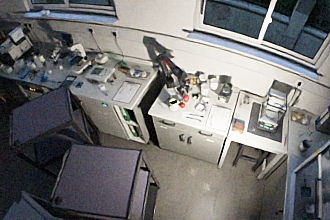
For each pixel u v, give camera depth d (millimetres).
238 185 2604
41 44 1817
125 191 1243
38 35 1718
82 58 1711
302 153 1976
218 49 1760
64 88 1483
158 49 1888
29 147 2029
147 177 1702
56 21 1520
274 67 1830
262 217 2272
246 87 2197
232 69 2002
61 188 1112
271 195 2191
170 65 1652
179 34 1700
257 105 2141
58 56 1799
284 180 1928
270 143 1932
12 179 1770
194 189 2432
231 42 1713
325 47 1609
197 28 1662
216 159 2439
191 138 2100
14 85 1657
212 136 1988
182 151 2429
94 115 2036
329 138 2192
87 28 1626
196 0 1411
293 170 1849
